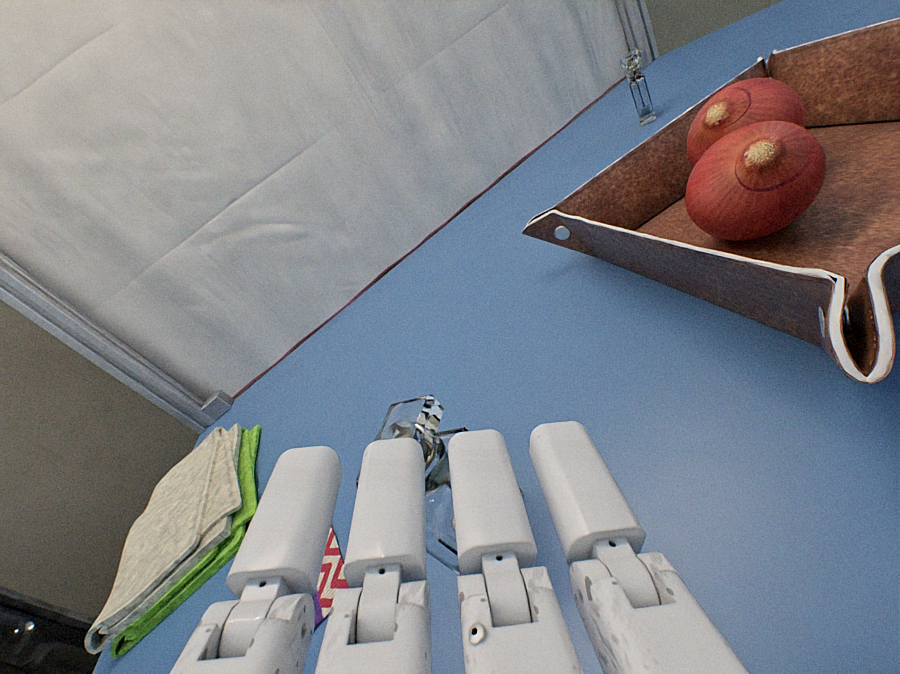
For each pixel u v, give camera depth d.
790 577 0.120
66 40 0.497
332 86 0.648
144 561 0.342
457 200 0.811
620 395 0.214
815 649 0.106
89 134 0.541
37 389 0.772
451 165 0.782
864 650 0.101
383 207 0.740
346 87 0.652
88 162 0.550
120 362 0.598
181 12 0.540
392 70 0.682
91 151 0.548
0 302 0.711
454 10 0.693
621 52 0.849
